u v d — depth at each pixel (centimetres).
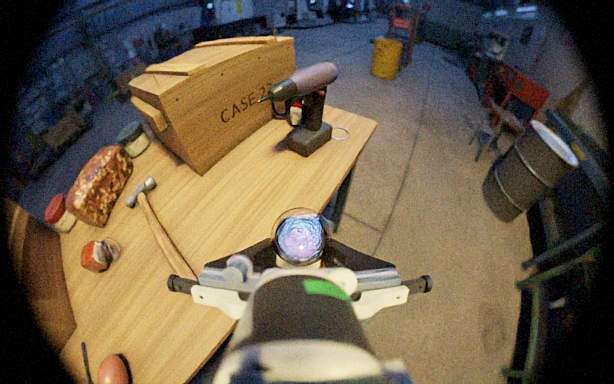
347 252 15.0
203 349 20.3
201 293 9.1
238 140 48.5
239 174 42.9
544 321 38.4
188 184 41.4
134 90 36.6
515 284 70.4
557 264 52.4
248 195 39.2
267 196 39.0
